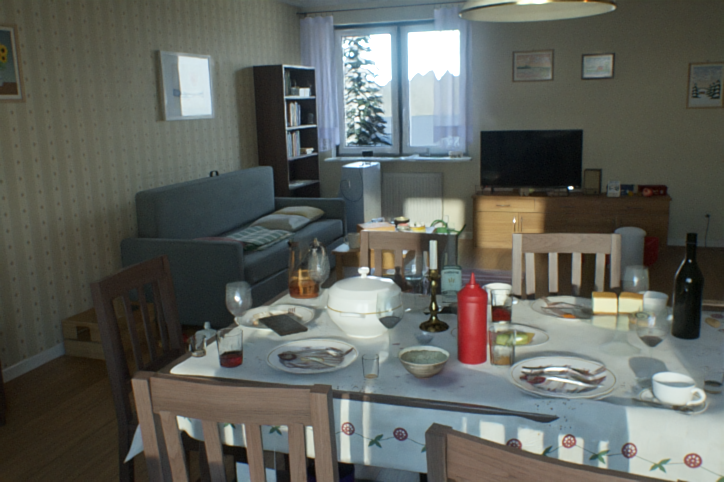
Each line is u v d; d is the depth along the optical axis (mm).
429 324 2089
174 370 1820
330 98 7209
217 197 5350
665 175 6602
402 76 7300
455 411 1576
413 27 7166
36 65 3921
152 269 2447
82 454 2962
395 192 7364
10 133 3761
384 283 2047
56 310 4133
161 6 5029
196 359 1892
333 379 1733
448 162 7223
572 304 2229
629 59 6504
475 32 6887
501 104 6944
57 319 4143
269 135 6485
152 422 1396
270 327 2064
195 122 5512
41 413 3376
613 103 6621
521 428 1528
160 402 1381
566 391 1594
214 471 1397
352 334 2038
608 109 6645
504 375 1735
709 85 6335
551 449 1506
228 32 5961
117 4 4566
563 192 6633
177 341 2543
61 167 4133
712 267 5810
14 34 3751
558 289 5283
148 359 4061
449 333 1998
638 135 6607
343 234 6228
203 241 4422
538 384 1640
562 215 6521
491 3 1648
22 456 2960
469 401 1588
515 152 6716
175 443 1399
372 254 4625
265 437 1734
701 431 1409
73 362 4048
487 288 2291
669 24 6345
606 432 1463
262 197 6077
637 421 1452
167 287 2509
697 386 1632
